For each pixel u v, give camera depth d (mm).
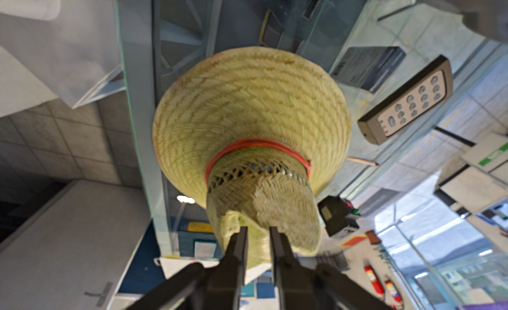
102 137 1226
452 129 1398
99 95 384
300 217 153
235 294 52
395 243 3761
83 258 1036
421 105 206
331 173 295
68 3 215
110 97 1024
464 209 1802
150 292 56
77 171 1454
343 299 53
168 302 53
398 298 2300
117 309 2030
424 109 211
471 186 1683
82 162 1383
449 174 1912
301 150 215
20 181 1498
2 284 776
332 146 238
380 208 2360
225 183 148
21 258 893
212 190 160
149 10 143
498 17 55
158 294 55
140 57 169
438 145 1532
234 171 158
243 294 2437
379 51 254
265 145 178
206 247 502
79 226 1188
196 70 173
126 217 1386
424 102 203
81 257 1036
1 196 1653
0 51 548
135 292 1101
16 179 1474
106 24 241
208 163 221
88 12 226
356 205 2225
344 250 3682
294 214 150
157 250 1391
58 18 225
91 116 1100
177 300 56
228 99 180
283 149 186
